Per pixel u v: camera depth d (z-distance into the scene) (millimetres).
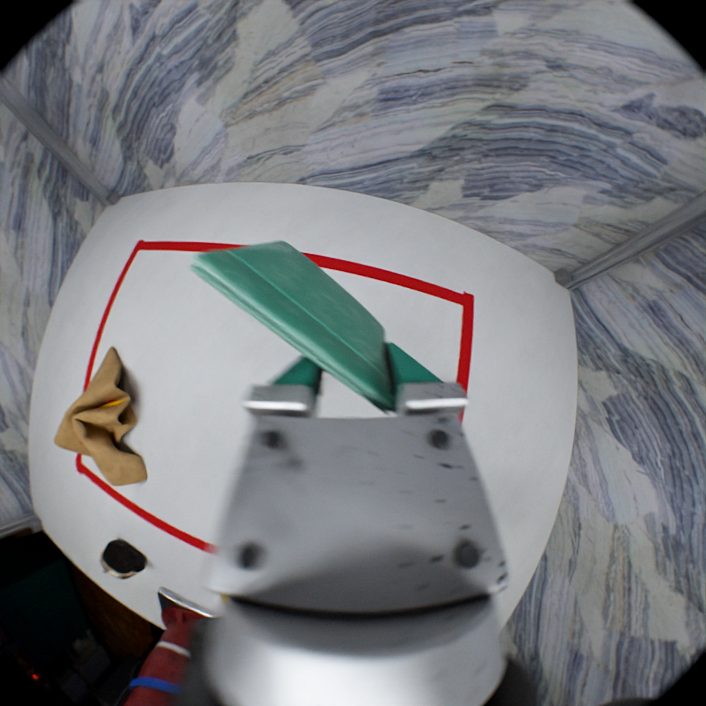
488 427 339
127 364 295
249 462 50
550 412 357
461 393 71
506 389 354
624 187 131
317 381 92
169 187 377
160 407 292
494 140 202
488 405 346
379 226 390
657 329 175
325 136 272
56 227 210
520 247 412
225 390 311
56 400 248
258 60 119
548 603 194
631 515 144
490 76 105
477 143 220
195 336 320
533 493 323
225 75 132
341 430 59
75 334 284
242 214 371
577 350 395
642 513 124
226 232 360
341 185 391
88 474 236
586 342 368
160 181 347
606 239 249
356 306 147
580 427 343
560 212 267
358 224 386
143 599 187
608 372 294
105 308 306
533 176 230
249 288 73
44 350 258
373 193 400
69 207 223
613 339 287
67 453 232
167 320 319
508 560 290
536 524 310
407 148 273
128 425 268
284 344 332
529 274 416
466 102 158
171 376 304
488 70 97
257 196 383
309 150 306
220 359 318
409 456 52
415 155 283
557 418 357
